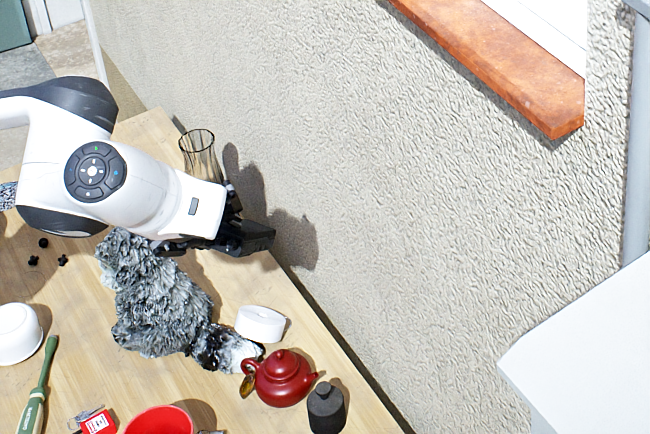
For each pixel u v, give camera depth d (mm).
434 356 1696
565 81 1168
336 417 1784
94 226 1337
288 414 1836
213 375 1906
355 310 1947
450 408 1709
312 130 1835
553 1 1179
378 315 1853
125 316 1932
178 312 1907
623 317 941
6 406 1868
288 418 1830
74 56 4035
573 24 1162
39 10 4103
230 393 1874
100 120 1373
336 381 1887
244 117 2141
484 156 1343
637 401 876
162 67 2569
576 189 1186
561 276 1276
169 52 2469
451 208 1471
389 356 1872
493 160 1326
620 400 878
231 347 1894
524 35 1239
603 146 1116
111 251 1883
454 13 1280
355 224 1805
